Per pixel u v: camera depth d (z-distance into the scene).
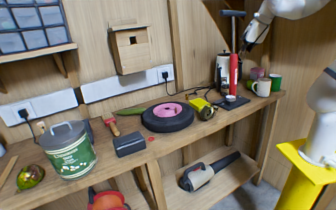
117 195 0.958
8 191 0.448
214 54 1.209
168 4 0.897
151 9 0.878
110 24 0.754
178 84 1.093
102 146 0.636
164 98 1.028
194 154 1.477
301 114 0.950
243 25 1.137
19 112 0.663
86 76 0.833
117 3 0.782
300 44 0.840
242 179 1.185
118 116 0.866
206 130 0.680
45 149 0.425
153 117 0.723
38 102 0.719
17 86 0.681
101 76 0.873
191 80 1.184
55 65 0.739
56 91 0.768
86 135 0.505
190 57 1.115
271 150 1.236
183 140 0.633
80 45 0.767
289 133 1.059
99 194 0.890
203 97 0.981
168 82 1.096
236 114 0.759
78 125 0.507
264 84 0.865
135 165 0.560
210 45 1.163
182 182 1.089
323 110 0.413
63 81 0.782
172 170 1.407
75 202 1.038
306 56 0.831
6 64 0.635
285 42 0.912
